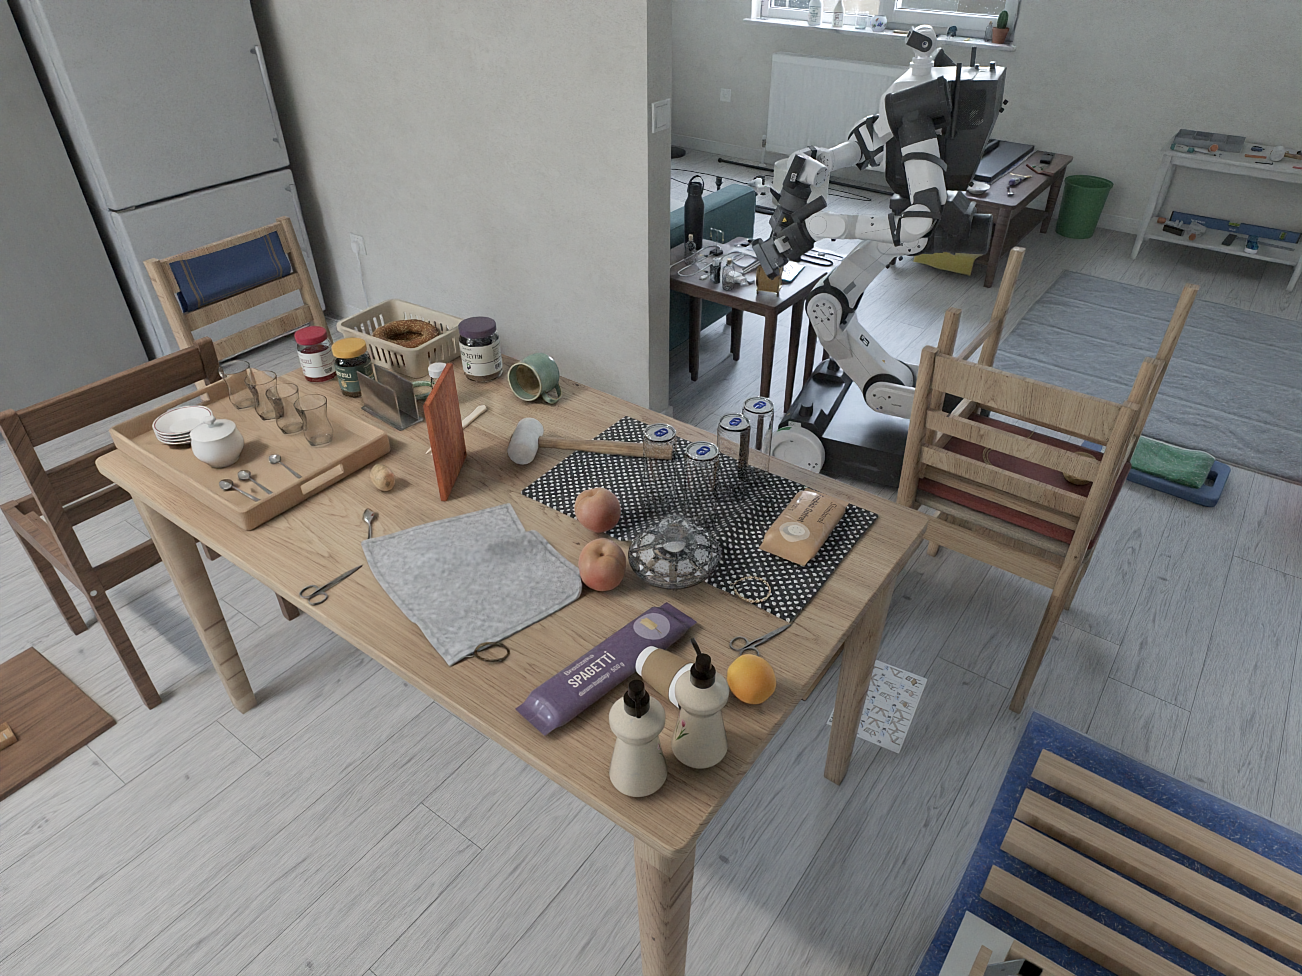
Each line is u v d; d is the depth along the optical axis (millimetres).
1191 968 1611
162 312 3196
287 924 1678
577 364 3135
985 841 1820
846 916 1693
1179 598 2432
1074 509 1786
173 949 1638
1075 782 1887
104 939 1653
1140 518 2731
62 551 1810
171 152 3027
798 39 5451
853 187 5501
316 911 1699
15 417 1600
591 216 2752
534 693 1162
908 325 3875
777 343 3726
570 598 1344
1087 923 1630
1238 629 2334
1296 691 2159
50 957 1626
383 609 1329
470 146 2922
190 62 2976
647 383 2968
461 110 2866
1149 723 2077
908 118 2138
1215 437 3113
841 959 1627
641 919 1235
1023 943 1648
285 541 1462
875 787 1931
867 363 2785
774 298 2752
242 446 1636
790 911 1701
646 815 1042
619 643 1231
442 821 1859
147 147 2959
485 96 2773
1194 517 2736
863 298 4116
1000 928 1671
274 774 1954
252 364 3557
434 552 1408
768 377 2864
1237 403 3311
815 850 1807
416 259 3401
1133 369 3533
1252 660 2243
